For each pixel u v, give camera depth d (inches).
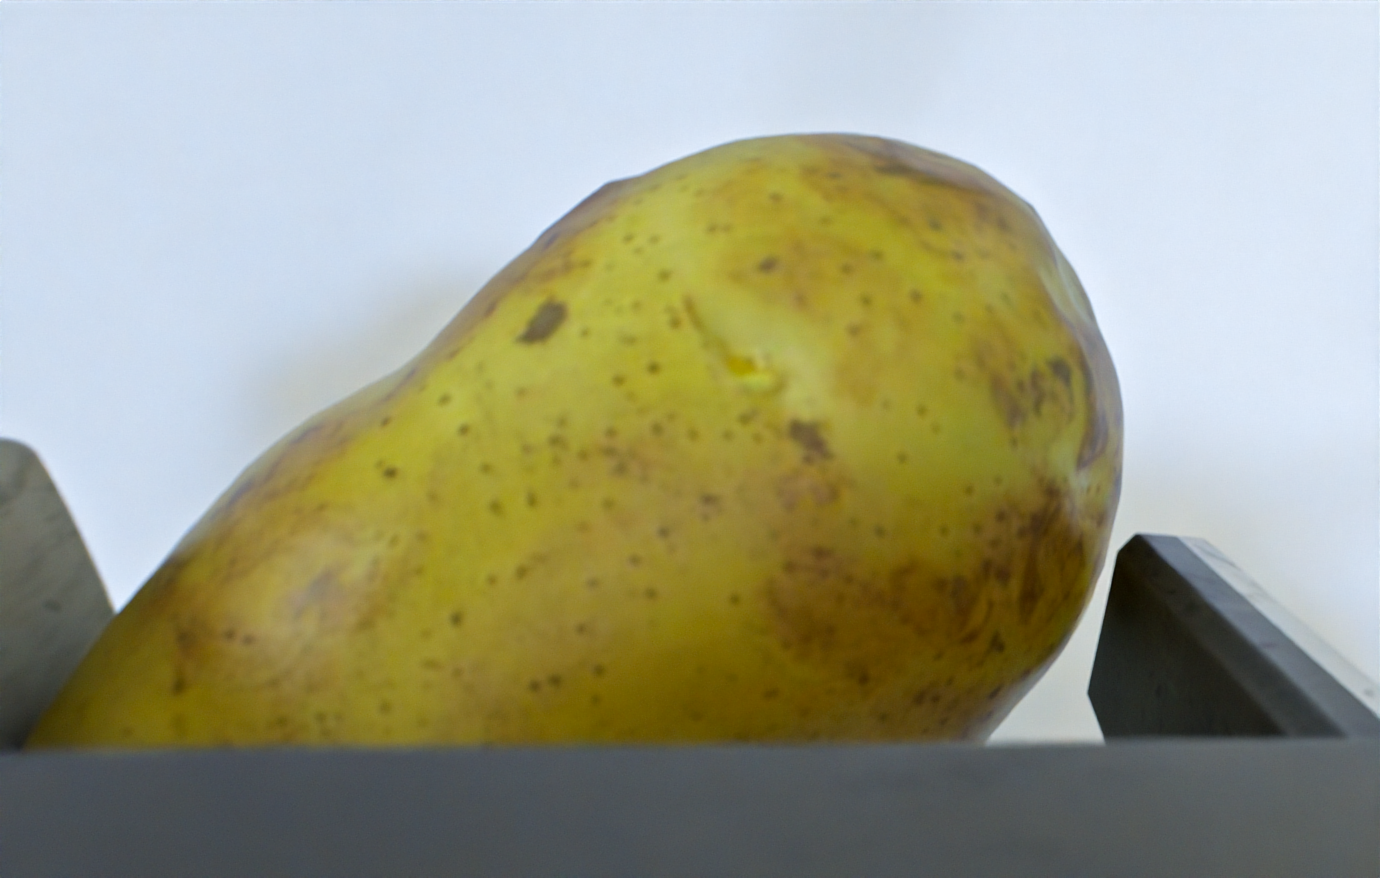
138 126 5.96
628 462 2.93
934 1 8.01
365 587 2.71
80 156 5.86
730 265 3.13
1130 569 4.02
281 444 2.98
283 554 2.72
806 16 7.58
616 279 3.06
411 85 6.47
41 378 5.61
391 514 2.77
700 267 3.11
